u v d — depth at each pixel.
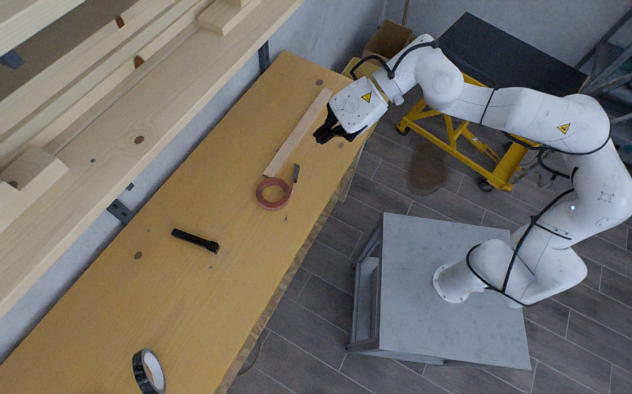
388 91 0.669
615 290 1.800
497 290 0.797
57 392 0.723
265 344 1.558
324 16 1.533
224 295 0.840
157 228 0.907
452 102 0.655
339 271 1.741
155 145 0.512
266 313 1.243
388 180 2.018
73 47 0.478
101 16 0.512
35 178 0.441
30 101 0.462
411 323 1.010
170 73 0.581
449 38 1.679
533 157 2.177
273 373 1.506
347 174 1.546
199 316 0.813
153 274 0.851
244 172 1.007
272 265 0.883
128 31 0.547
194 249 0.888
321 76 1.213
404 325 1.006
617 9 1.849
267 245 0.907
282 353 1.546
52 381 0.732
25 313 0.767
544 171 2.131
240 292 0.846
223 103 1.107
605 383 1.585
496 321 1.030
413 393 1.509
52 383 0.730
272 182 0.977
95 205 0.460
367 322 1.493
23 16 0.283
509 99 0.621
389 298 1.039
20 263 0.418
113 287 0.830
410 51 0.611
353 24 1.989
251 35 0.640
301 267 1.738
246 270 0.872
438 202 1.972
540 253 0.715
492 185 1.930
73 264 0.832
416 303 1.038
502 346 0.998
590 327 1.700
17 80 0.444
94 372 0.745
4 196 0.412
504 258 0.791
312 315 1.632
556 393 1.550
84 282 0.830
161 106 0.546
